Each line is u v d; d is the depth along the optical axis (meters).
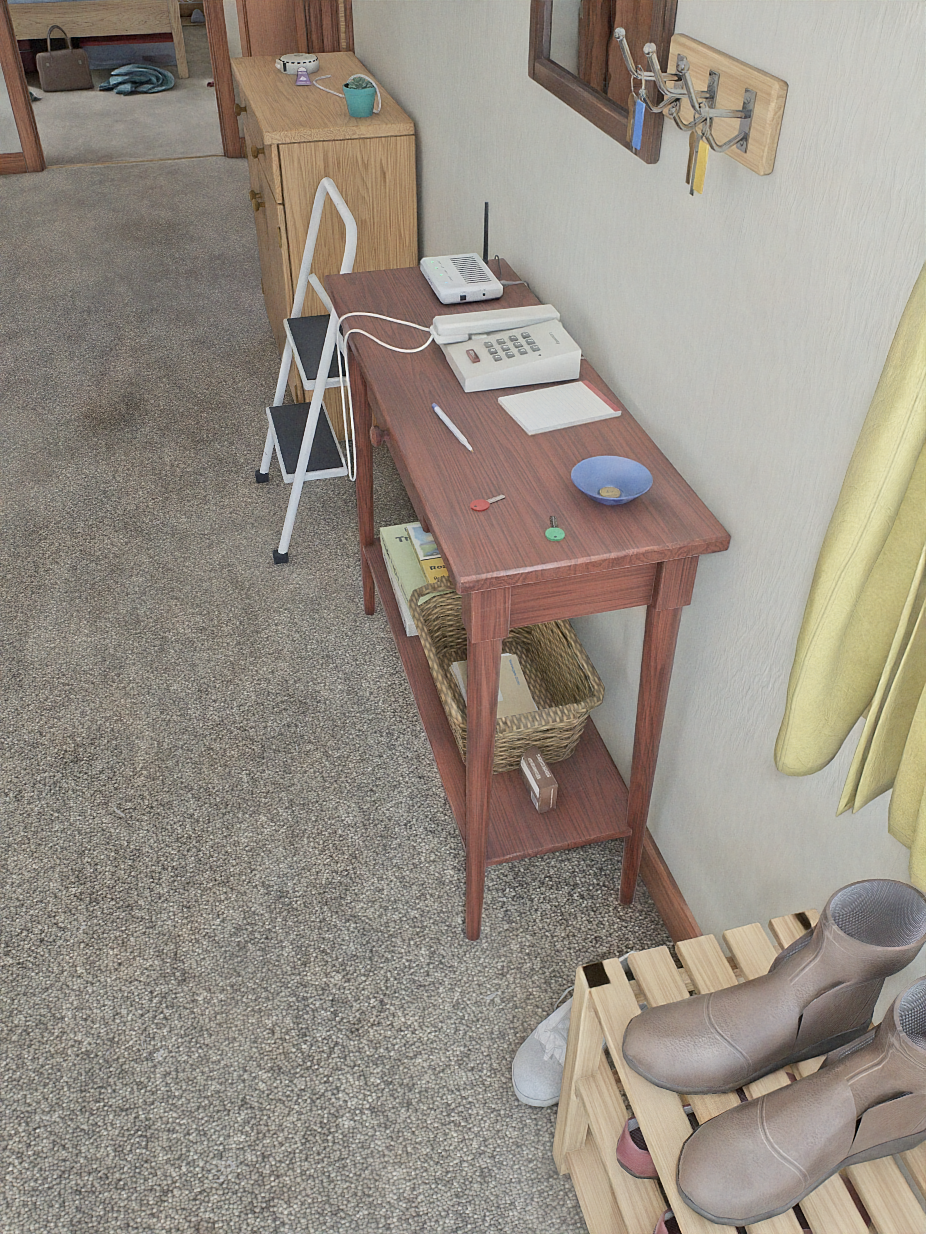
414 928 1.742
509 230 1.997
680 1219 0.963
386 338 1.704
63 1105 1.510
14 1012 1.622
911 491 0.784
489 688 1.365
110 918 1.755
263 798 1.959
